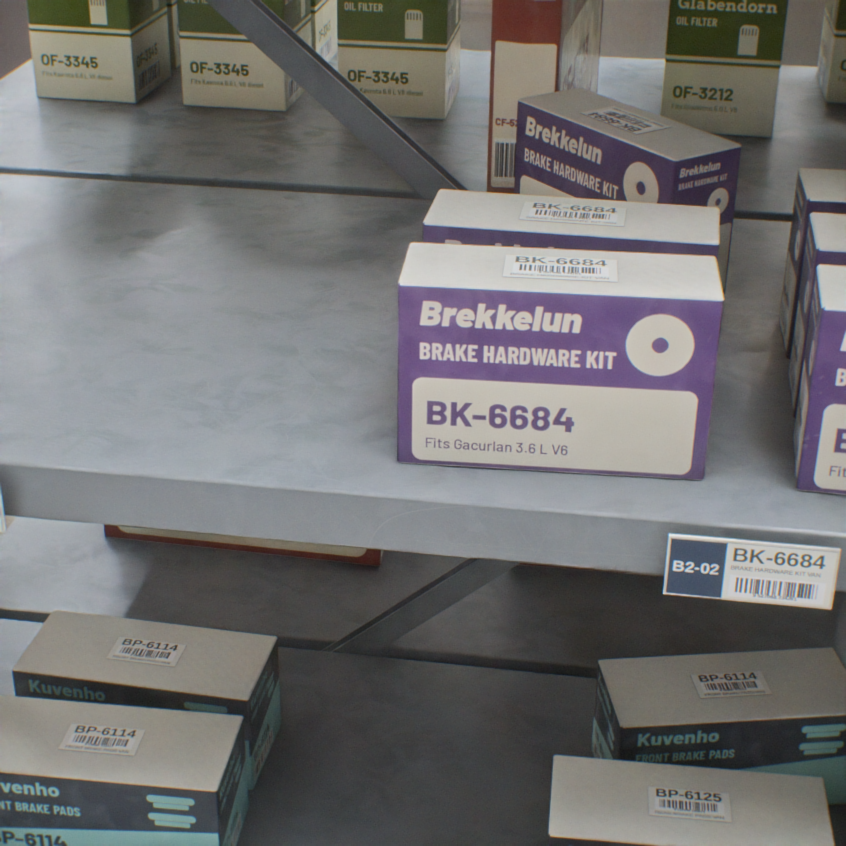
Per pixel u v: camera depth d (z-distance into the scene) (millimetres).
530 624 1256
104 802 972
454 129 1176
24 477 710
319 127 1178
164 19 1273
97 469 703
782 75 1327
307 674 1193
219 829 972
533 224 734
